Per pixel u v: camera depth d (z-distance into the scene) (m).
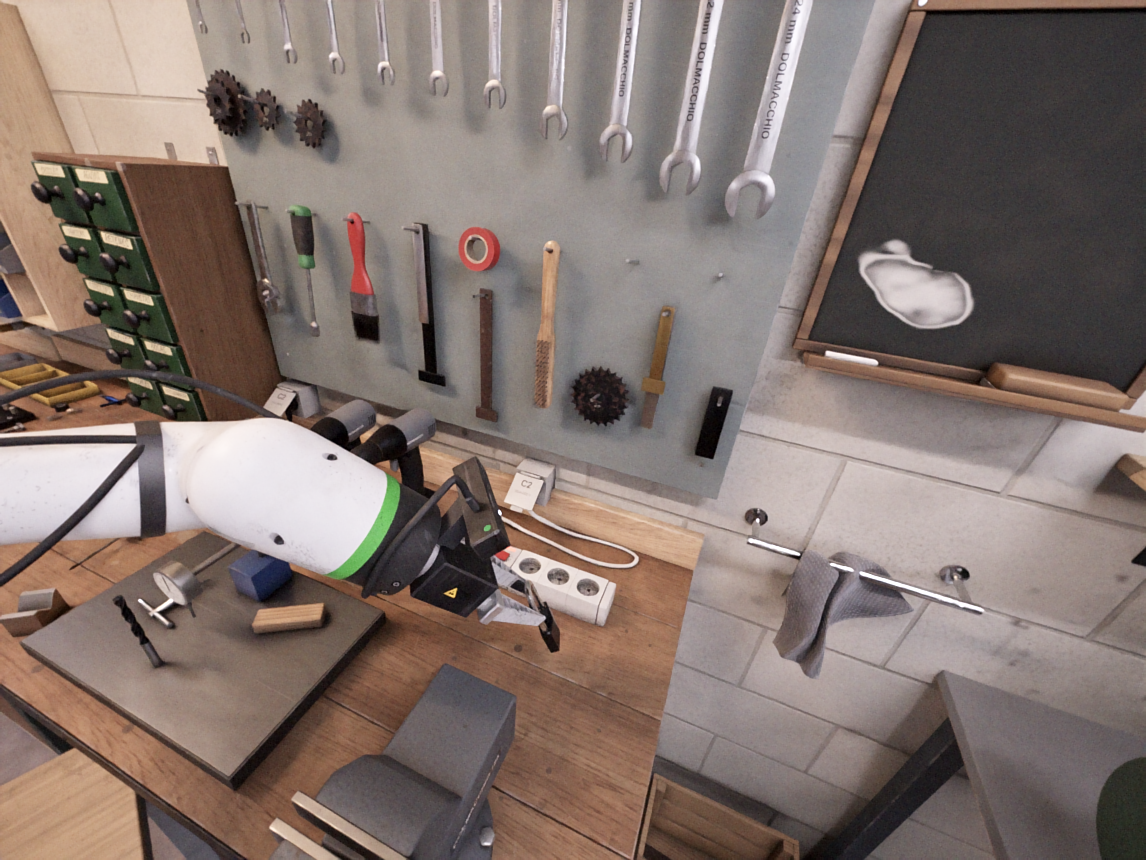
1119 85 0.435
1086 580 0.650
